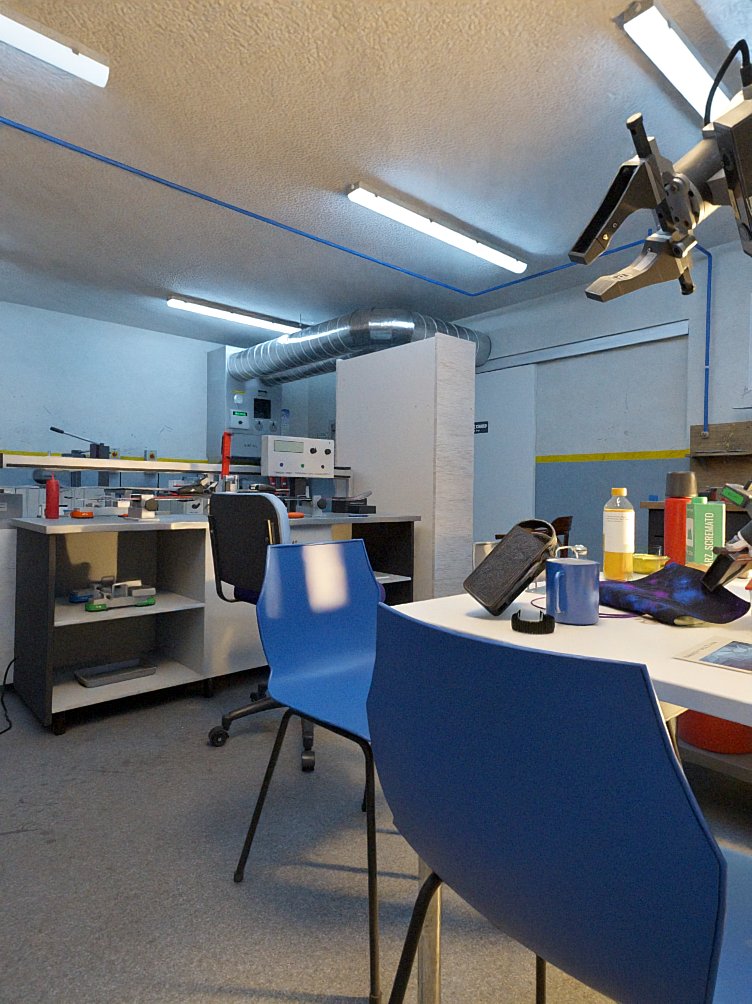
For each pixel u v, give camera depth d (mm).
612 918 517
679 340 4179
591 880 523
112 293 5026
